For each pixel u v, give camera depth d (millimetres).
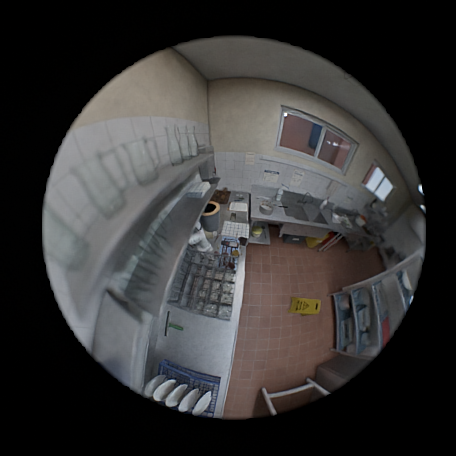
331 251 1917
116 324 111
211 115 831
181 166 473
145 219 479
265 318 1157
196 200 806
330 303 1113
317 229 1348
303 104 501
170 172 409
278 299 1354
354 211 1468
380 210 1035
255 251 1993
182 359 307
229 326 557
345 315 728
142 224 458
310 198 1606
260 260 1861
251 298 1394
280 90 440
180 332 475
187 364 282
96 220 176
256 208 1503
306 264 1754
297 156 1117
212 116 843
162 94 195
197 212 701
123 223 172
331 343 551
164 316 540
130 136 211
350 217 1564
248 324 1105
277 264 1796
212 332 515
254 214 1409
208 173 1127
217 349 416
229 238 1122
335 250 1926
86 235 127
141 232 454
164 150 482
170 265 433
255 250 2008
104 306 130
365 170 727
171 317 549
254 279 1615
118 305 166
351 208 1447
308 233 1462
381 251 1339
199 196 829
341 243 2068
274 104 621
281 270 1709
